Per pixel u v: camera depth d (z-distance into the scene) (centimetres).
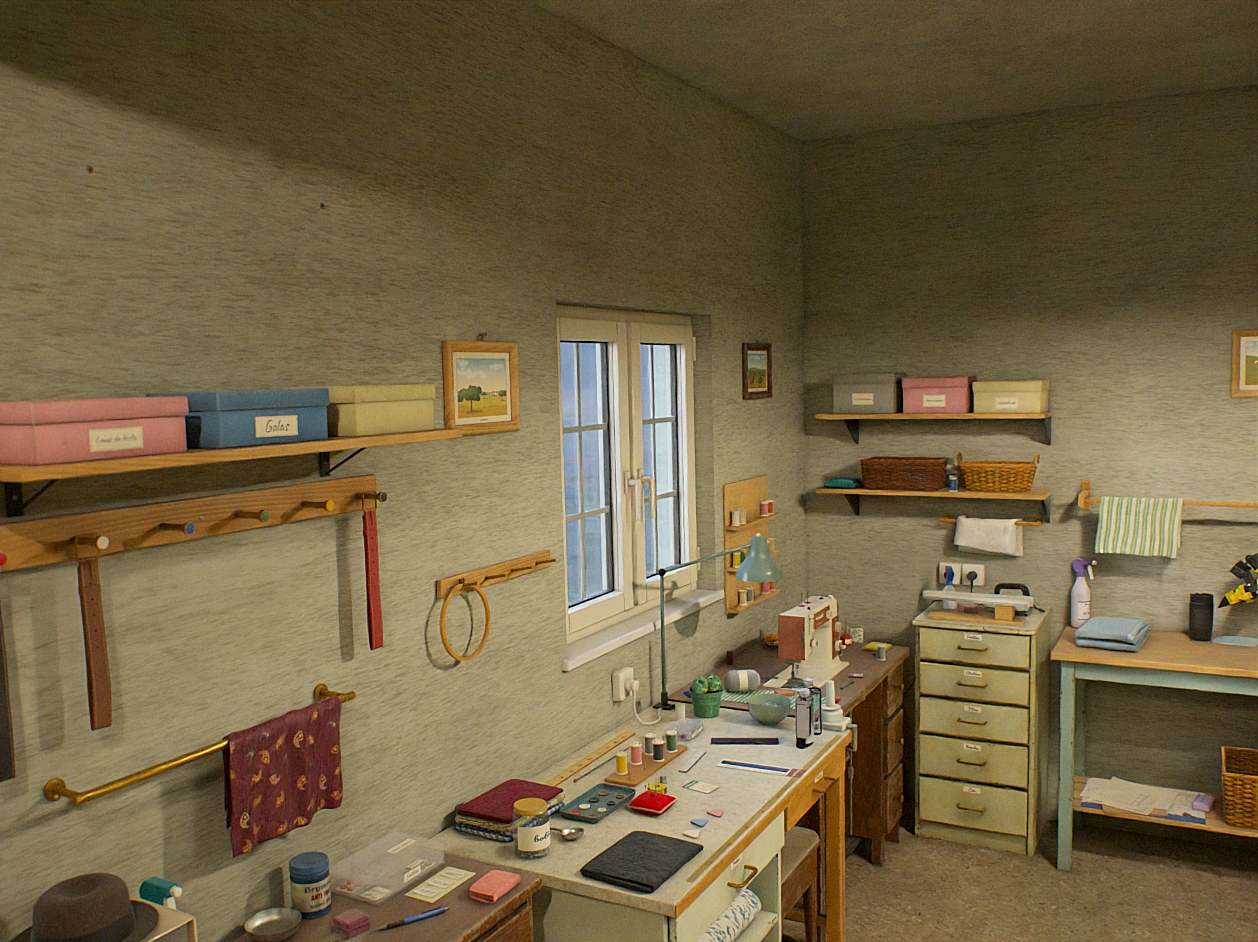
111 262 172.0
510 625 272.5
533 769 283.1
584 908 223.5
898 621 449.8
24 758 160.9
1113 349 400.6
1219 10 291.2
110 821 173.9
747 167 400.5
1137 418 398.9
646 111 330.0
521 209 272.6
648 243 333.0
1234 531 386.8
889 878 381.9
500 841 243.0
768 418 424.3
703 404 379.4
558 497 290.9
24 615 160.5
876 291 441.4
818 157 447.7
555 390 288.5
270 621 203.1
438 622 247.2
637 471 341.2
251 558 198.8
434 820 247.3
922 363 435.2
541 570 284.4
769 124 417.6
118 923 154.5
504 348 265.3
